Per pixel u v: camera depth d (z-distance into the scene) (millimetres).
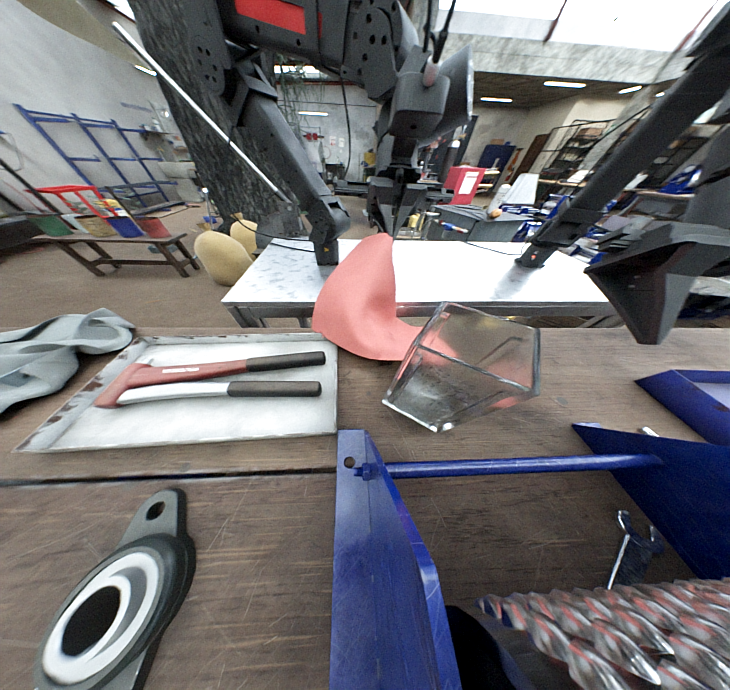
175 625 124
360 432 212
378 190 238
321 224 372
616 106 6122
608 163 318
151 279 1963
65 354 240
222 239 1602
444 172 4282
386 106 236
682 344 347
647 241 127
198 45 249
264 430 212
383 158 242
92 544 148
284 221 1296
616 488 186
